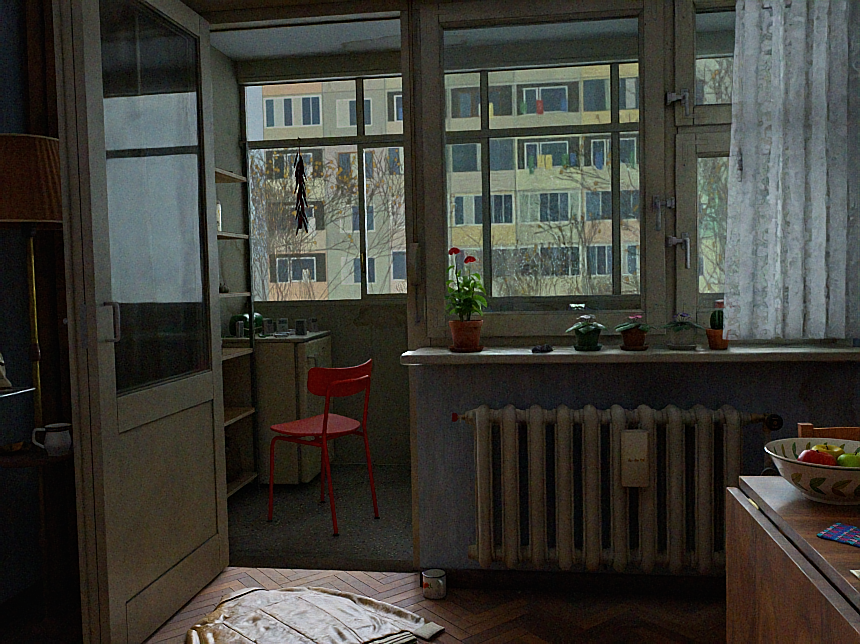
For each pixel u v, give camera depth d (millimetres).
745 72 2290
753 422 2479
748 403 2590
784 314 2331
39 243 2640
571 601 2622
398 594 2712
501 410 2589
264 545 3245
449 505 2754
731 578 1466
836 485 1257
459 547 2758
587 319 2618
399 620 2485
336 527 3347
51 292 2674
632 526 2668
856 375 2537
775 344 2671
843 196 2278
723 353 2449
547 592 2701
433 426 2746
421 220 2846
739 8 2333
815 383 2557
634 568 2675
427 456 2756
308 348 4102
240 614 2521
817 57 2266
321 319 4640
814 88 2273
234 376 4101
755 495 1381
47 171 2295
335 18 2883
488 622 2477
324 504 3818
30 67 2618
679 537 2475
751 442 2596
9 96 2619
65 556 2763
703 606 2560
